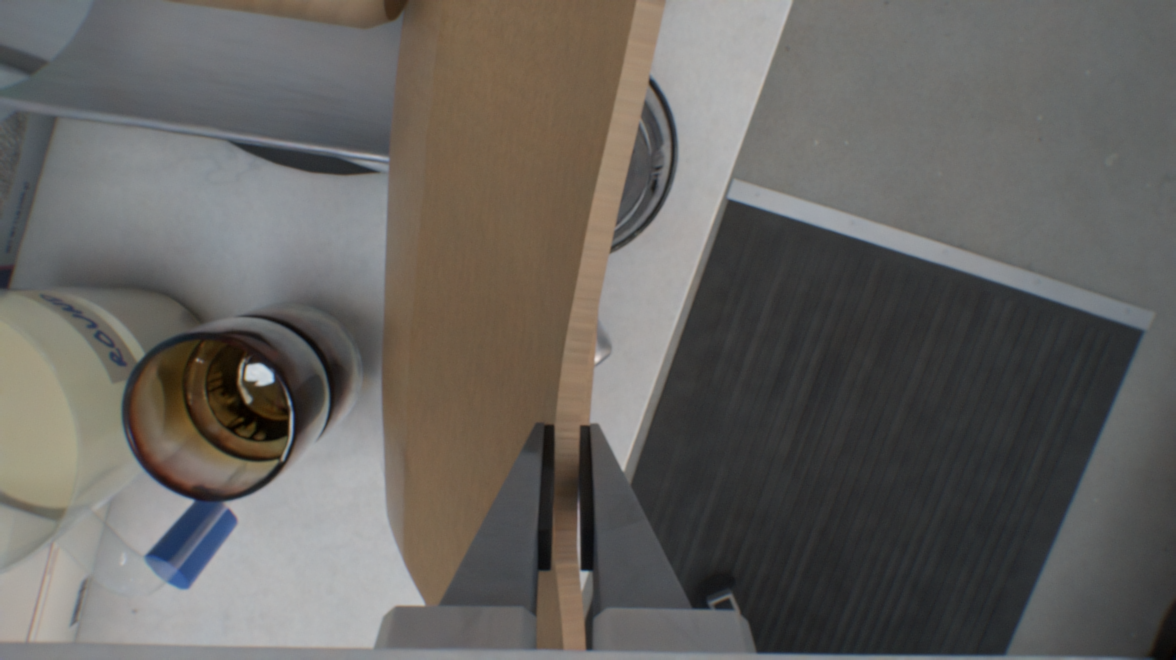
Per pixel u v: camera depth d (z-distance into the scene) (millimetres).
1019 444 1384
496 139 189
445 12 221
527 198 170
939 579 1424
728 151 444
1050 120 1309
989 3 1286
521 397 182
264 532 485
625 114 117
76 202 459
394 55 395
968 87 1305
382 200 454
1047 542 1409
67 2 426
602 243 124
